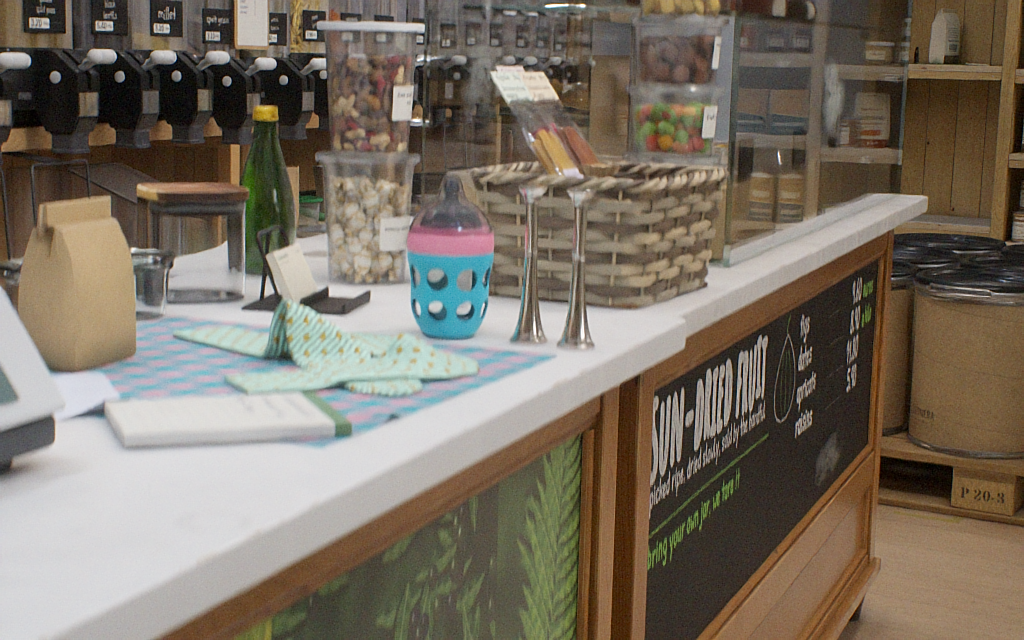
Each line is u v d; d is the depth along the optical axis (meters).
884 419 4.302
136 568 0.837
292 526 0.941
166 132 3.665
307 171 5.418
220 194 1.676
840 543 3.058
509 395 1.279
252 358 1.397
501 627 1.421
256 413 1.145
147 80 3.342
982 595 3.505
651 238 1.712
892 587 3.540
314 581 1.077
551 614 1.537
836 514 2.929
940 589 3.536
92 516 0.927
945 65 6.198
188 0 4.244
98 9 3.322
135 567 0.839
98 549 0.867
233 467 1.041
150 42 3.645
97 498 0.963
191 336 1.468
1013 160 6.122
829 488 2.907
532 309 1.501
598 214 1.711
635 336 1.561
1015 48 6.066
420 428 1.160
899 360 4.303
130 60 3.336
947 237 5.190
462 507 1.320
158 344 1.452
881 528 3.981
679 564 2.038
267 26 3.979
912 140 6.622
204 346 1.448
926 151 6.601
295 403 1.180
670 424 1.951
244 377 1.291
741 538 2.331
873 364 3.221
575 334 1.481
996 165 6.147
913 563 3.712
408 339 1.346
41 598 0.790
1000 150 6.134
